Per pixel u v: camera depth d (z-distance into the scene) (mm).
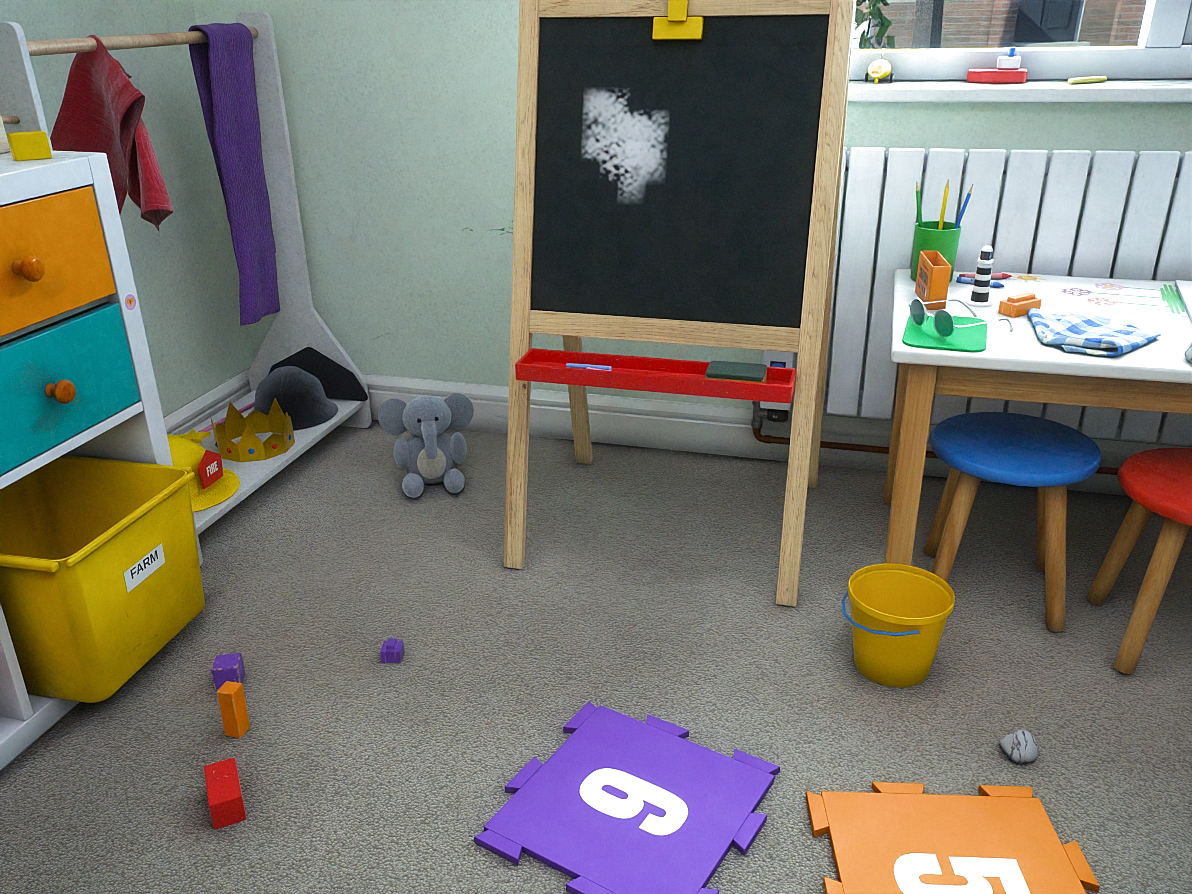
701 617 1739
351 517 2086
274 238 2359
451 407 2169
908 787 1354
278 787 1386
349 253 2407
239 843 1298
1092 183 1850
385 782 1390
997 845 1264
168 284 2264
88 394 1514
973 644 1660
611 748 1428
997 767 1403
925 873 1225
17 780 1411
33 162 1418
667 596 1800
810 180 1622
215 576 1885
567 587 1831
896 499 1666
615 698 1545
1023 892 1200
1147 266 1882
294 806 1353
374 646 1676
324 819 1331
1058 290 1811
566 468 2284
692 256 1694
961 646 1655
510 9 2081
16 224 1362
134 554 1517
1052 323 1623
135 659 1550
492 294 2350
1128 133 1878
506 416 2452
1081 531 1994
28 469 1421
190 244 2323
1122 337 1541
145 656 1573
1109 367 1466
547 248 1757
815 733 1468
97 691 1486
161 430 1674
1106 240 1882
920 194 2013
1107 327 1597
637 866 1238
